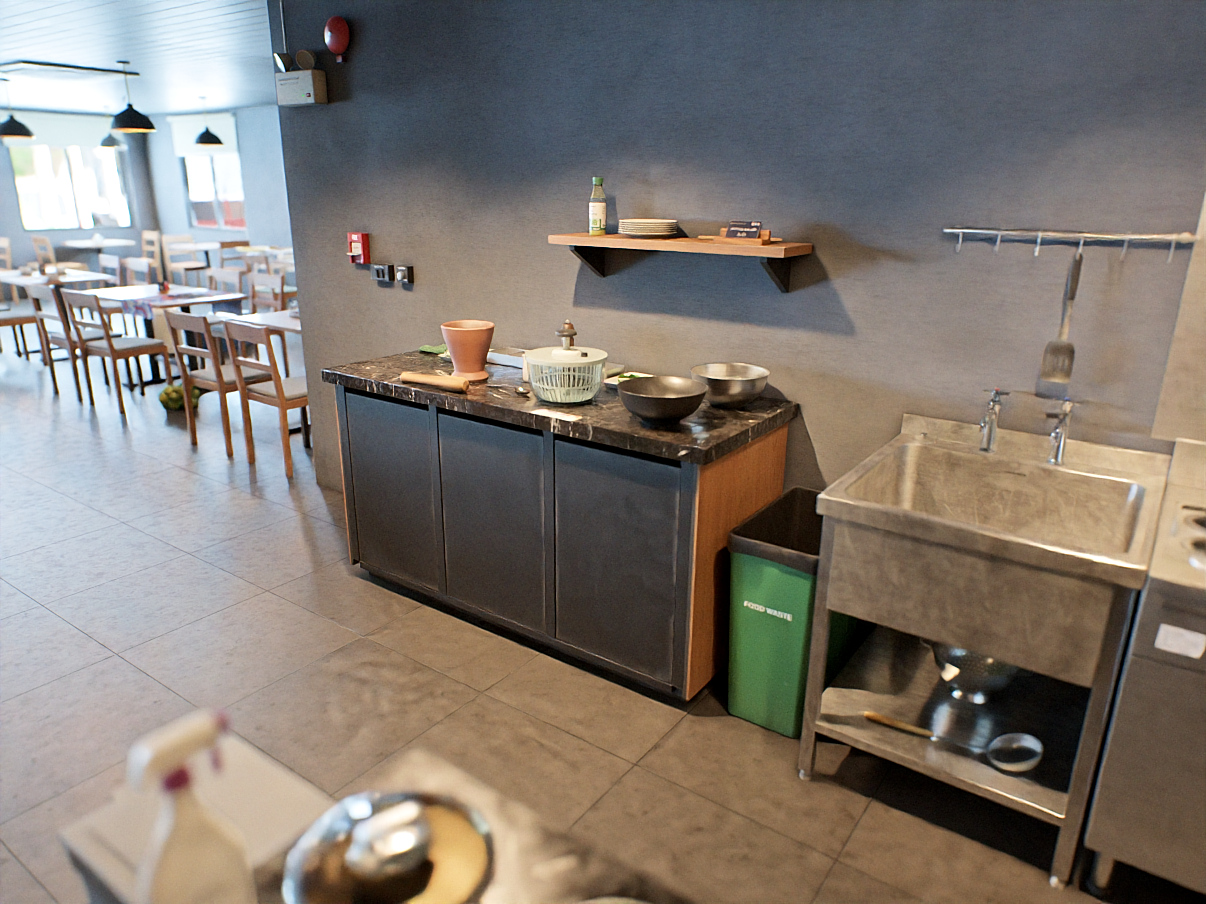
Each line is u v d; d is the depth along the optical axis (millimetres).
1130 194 2121
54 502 4309
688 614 2511
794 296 2713
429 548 3171
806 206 2617
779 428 2778
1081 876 2022
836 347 2673
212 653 2945
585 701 2690
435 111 3420
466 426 2882
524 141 3194
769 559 2374
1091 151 2146
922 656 2592
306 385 4833
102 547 3787
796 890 1976
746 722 2591
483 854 1060
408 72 3453
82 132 11735
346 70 3663
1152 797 1797
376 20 3486
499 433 2796
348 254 3864
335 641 3029
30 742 2472
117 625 3125
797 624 2388
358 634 3077
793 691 2462
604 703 2680
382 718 2596
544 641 2919
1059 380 2260
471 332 2946
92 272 12201
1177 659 1700
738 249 2550
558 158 3121
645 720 2597
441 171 3483
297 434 5499
